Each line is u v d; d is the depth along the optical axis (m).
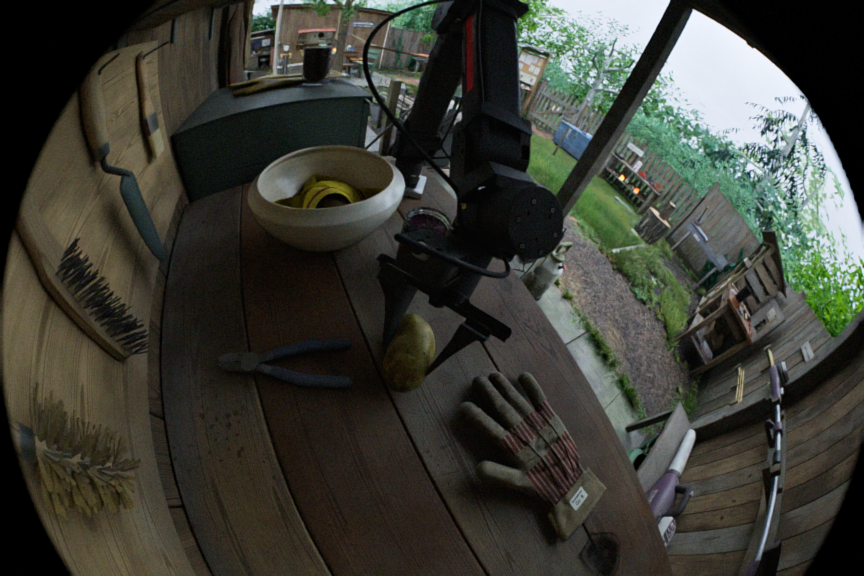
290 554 0.194
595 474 0.324
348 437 0.278
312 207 0.293
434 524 0.252
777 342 0.957
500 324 0.268
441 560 0.231
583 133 3.812
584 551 0.260
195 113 0.314
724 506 0.445
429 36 4.822
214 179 0.411
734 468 0.549
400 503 0.256
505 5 0.131
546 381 0.382
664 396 1.641
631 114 0.817
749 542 0.207
